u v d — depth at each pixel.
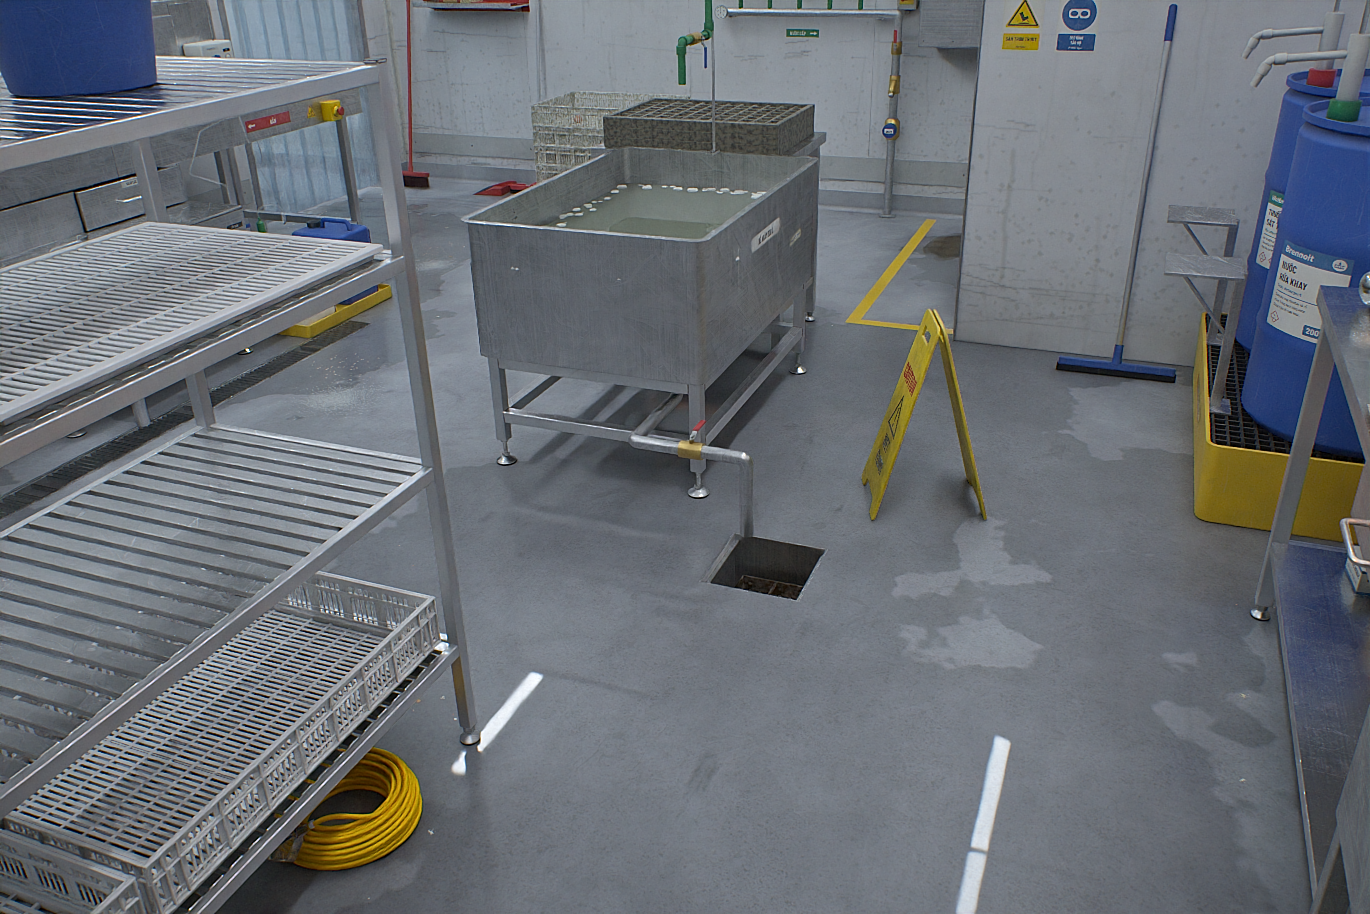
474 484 3.738
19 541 2.041
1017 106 4.354
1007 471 3.739
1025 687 2.718
